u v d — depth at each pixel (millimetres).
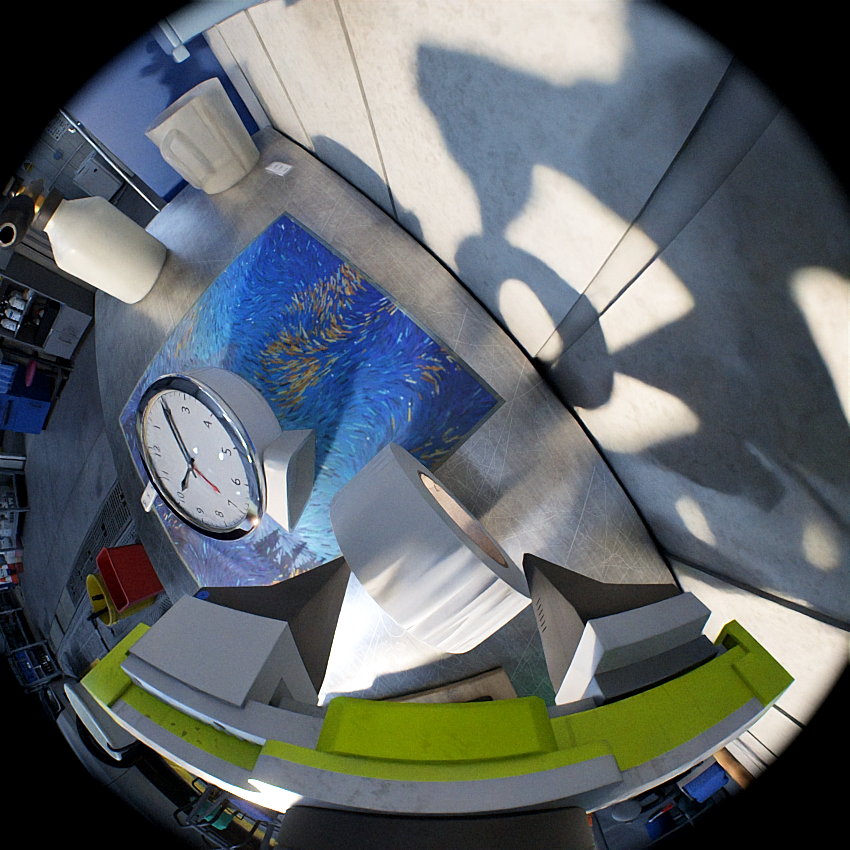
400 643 196
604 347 131
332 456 215
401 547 101
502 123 76
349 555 106
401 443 211
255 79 177
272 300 236
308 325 229
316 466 215
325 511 211
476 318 219
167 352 246
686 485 124
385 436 213
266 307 236
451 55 57
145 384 245
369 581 100
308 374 224
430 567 97
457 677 188
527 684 182
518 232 126
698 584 151
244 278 244
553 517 198
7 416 908
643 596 65
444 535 99
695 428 99
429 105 92
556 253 115
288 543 210
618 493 195
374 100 112
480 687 177
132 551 985
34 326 981
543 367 218
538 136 71
